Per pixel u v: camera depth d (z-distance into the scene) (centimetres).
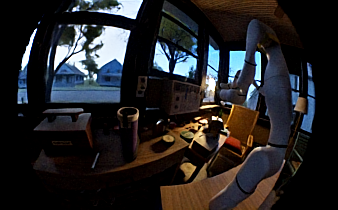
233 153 84.1
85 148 23.6
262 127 95.3
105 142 36.1
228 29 105.1
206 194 20.8
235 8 49.1
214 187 23.7
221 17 82.6
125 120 23.8
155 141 47.8
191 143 64.0
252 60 18.1
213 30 112.7
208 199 18.0
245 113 111.6
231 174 28.9
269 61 11.2
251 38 14.2
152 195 54.7
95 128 48.4
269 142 9.8
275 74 8.8
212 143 53.0
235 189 10.5
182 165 102.8
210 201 16.2
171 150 41.6
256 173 7.6
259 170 7.2
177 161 46.1
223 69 166.0
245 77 23.7
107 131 42.5
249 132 97.1
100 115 48.4
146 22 51.9
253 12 34.8
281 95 7.5
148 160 32.5
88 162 20.3
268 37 8.2
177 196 21.4
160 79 83.2
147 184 41.5
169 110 74.0
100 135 40.0
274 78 9.2
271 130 11.0
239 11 50.2
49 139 10.8
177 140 51.6
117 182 23.4
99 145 32.4
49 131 10.9
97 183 17.5
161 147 43.1
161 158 35.6
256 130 106.0
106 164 23.8
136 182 41.2
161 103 84.2
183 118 105.8
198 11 80.3
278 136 7.9
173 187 26.0
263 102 97.3
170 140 46.4
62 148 15.4
